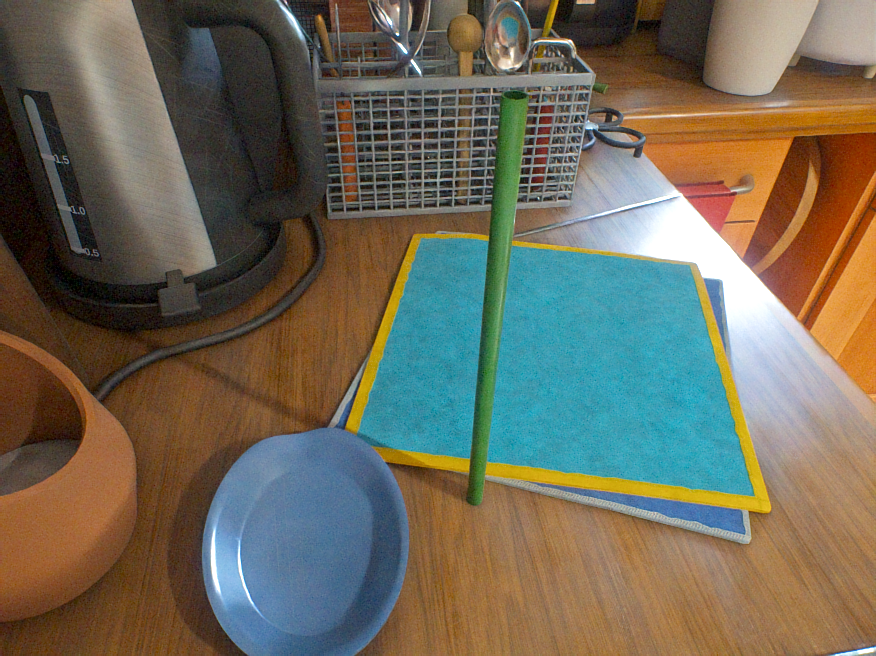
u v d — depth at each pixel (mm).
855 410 397
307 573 298
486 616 292
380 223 558
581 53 951
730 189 852
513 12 473
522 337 437
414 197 596
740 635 287
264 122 546
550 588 303
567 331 443
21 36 334
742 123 802
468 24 520
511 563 312
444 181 614
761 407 397
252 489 329
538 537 324
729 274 510
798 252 1117
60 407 319
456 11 664
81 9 329
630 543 322
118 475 285
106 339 433
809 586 306
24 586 254
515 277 491
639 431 373
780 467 361
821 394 407
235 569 296
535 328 445
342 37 581
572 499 339
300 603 287
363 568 301
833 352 1188
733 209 917
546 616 292
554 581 305
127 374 400
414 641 282
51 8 325
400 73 547
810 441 377
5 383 301
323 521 320
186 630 284
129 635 281
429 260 507
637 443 366
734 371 422
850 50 848
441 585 303
